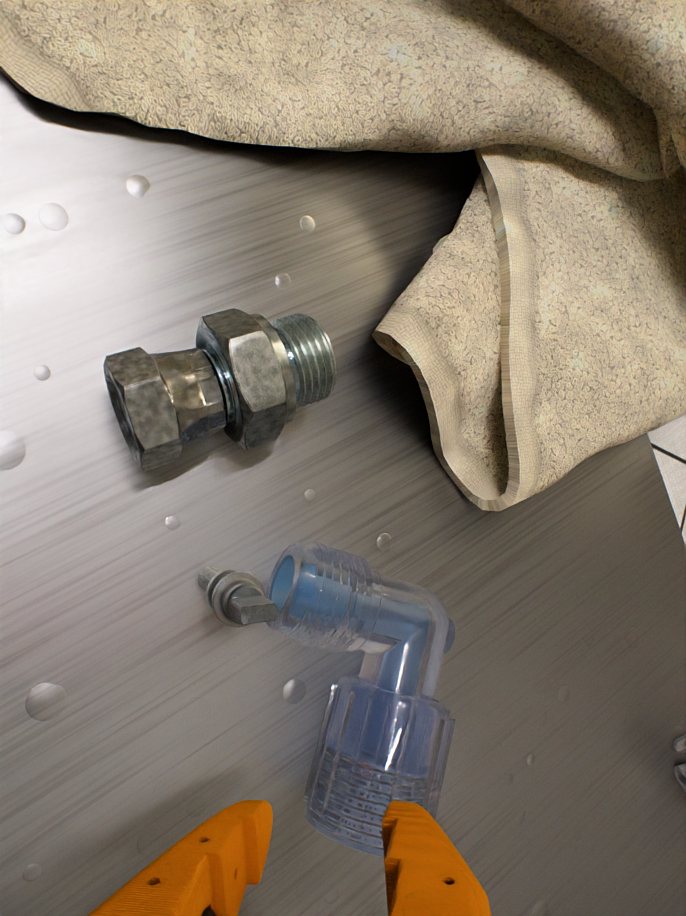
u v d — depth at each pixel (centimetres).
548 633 19.6
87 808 14.1
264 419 13.4
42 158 13.8
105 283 14.3
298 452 16.2
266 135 15.2
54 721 13.8
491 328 16.5
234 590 12.3
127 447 14.5
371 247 17.2
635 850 21.0
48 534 13.8
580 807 20.0
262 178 15.9
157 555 14.8
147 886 8.5
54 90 13.3
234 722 15.5
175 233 15.0
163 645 14.8
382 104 15.5
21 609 13.6
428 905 7.9
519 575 19.1
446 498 18.1
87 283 14.2
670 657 21.8
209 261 15.3
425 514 17.8
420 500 17.7
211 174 15.4
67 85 13.4
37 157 13.8
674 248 19.6
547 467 17.5
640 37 14.4
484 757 18.5
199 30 14.5
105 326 14.3
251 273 15.8
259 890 15.7
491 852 18.6
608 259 17.7
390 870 8.8
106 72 13.7
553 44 17.0
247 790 15.6
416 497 17.7
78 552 14.1
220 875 9.2
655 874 21.3
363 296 17.0
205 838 9.6
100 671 14.2
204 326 13.5
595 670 20.3
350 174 16.9
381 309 17.3
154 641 14.7
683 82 14.8
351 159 16.9
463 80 15.6
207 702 15.2
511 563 19.0
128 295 14.6
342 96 15.4
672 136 15.9
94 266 14.3
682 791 21.9
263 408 13.0
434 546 17.9
